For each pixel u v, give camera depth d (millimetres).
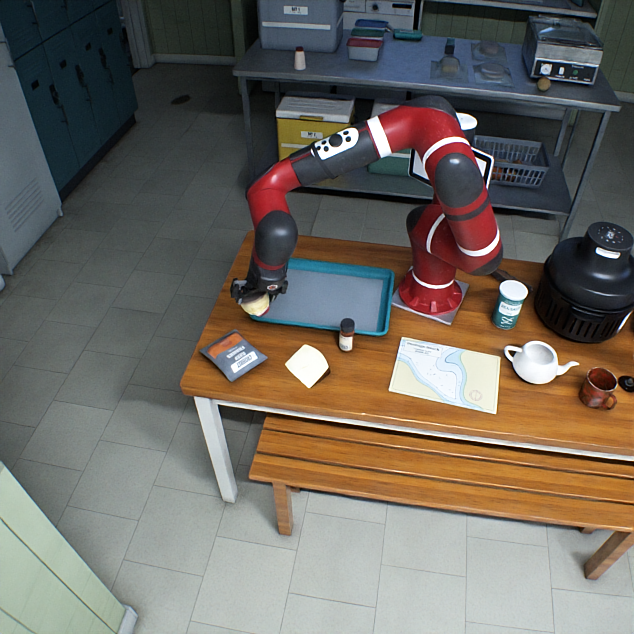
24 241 3055
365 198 3561
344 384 1556
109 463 2190
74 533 1977
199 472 2169
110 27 3669
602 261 1507
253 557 1931
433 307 1740
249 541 1973
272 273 1247
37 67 2993
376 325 1714
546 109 4429
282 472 1679
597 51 2594
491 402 1507
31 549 1162
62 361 2568
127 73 4006
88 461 2194
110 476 2148
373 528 2012
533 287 1853
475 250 1313
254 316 1703
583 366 1606
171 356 2598
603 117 2664
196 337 2686
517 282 1662
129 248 3181
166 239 3242
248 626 1764
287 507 1821
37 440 2258
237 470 2178
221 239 3242
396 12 4096
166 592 1837
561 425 1459
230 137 4155
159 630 1748
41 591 1212
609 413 1485
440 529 2008
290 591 1848
